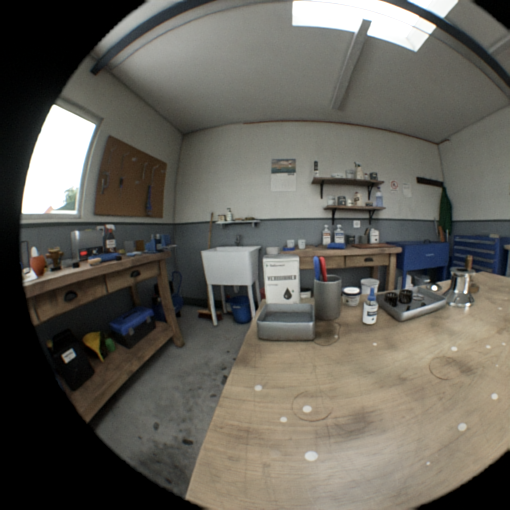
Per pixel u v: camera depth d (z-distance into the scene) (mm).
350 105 1613
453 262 1639
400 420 118
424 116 1544
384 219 2115
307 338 334
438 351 235
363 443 96
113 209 848
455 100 1040
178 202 1879
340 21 567
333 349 304
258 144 1924
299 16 539
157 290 1335
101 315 604
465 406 91
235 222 1863
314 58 924
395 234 2142
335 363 261
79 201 461
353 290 522
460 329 279
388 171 2081
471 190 1640
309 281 2087
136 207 1160
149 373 644
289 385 209
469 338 235
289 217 2019
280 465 68
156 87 772
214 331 1461
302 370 245
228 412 138
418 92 1150
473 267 1319
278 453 86
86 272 329
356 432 115
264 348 305
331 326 395
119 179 869
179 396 578
